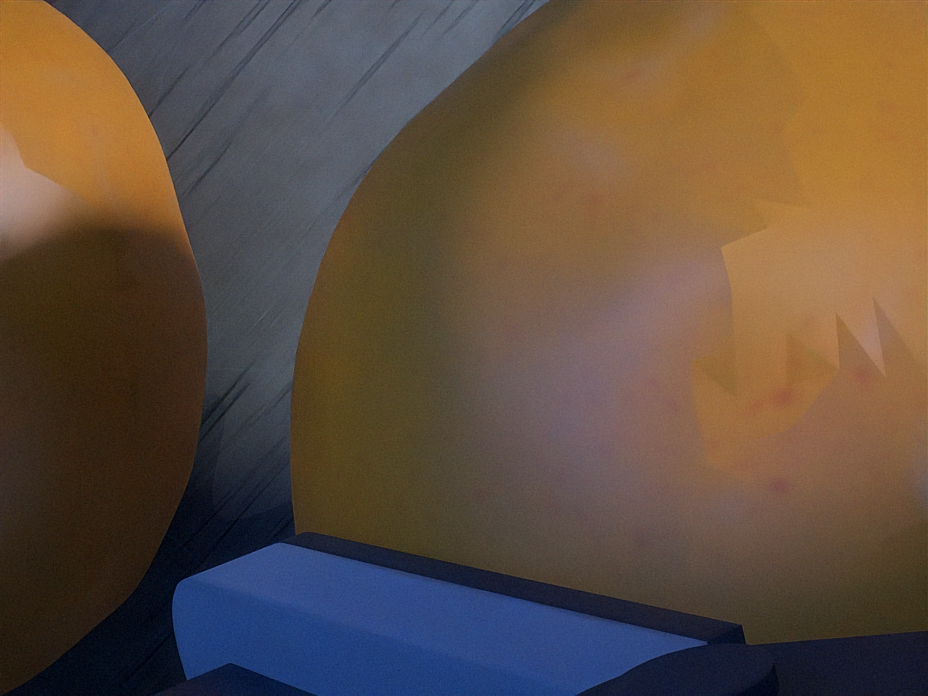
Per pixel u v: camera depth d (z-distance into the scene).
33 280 0.149
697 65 0.094
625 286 0.088
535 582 0.079
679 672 0.058
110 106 0.159
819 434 0.086
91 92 0.157
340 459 0.097
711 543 0.085
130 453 0.160
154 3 0.188
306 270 0.191
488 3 0.187
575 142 0.093
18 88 0.151
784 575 0.084
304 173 0.190
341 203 0.190
